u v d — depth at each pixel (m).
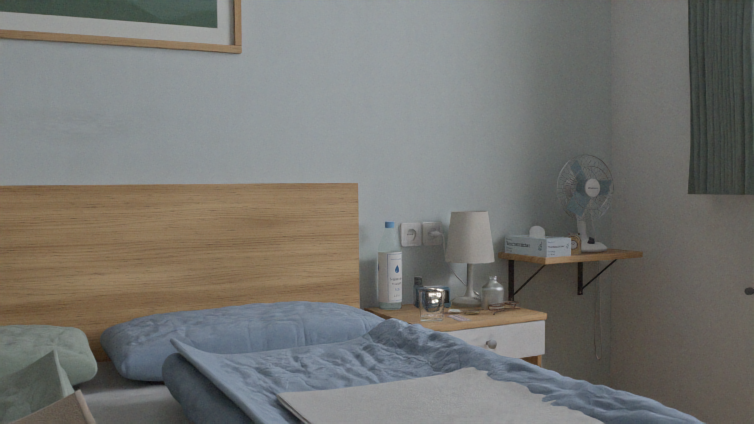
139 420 1.461
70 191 1.992
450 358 1.452
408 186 2.519
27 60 1.972
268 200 2.248
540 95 2.764
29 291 1.952
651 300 2.767
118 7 2.067
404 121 2.504
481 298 2.404
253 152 2.269
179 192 2.126
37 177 1.994
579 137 2.857
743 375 2.412
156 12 2.115
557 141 2.807
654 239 2.747
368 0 2.429
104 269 2.038
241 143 2.251
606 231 2.935
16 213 1.932
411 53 2.509
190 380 1.372
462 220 2.428
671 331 2.683
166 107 2.145
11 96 1.957
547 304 2.810
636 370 2.842
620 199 2.899
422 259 2.553
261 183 2.239
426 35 2.533
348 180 2.417
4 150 1.954
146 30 2.105
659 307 2.733
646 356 2.795
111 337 1.847
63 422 0.933
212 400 1.231
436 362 1.478
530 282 2.769
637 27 2.791
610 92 2.923
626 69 2.849
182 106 2.166
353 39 2.409
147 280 2.092
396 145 2.493
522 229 2.744
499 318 2.221
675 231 2.657
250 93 2.258
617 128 2.902
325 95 2.371
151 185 2.090
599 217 2.916
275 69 2.292
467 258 2.410
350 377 1.410
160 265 2.108
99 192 2.026
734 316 2.440
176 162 2.164
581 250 2.620
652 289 2.761
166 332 1.786
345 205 2.365
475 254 2.410
